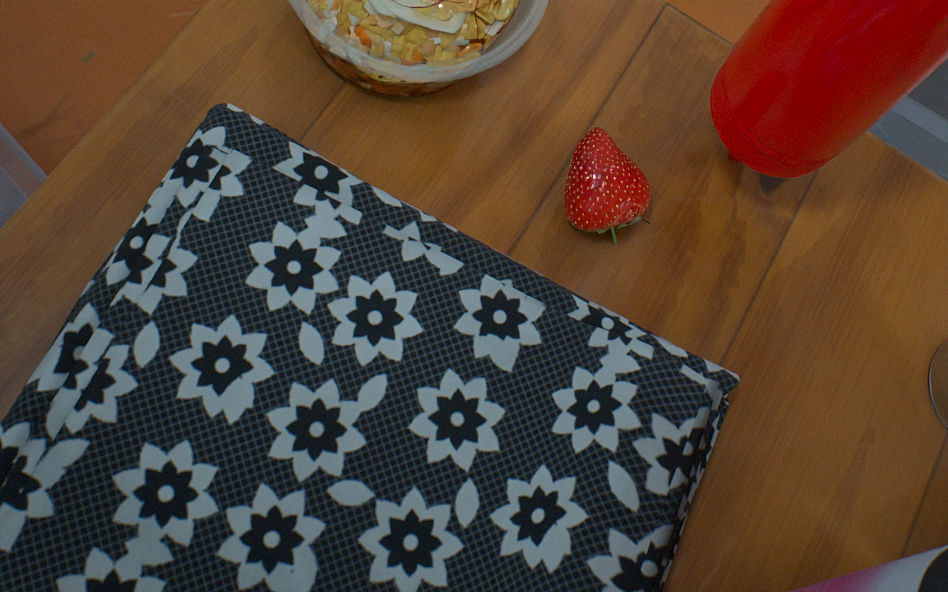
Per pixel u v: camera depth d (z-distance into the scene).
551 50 0.691
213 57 0.642
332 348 0.546
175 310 0.538
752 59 0.588
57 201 0.591
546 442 0.546
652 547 0.533
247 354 0.536
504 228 0.637
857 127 0.580
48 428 0.506
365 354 0.548
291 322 0.547
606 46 0.700
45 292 0.571
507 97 0.671
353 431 0.532
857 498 0.616
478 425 0.546
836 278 0.668
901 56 0.521
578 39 0.698
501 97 0.670
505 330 0.568
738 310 0.647
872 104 0.558
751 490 0.606
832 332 0.654
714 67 0.711
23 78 1.403
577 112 0.677
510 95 0.672
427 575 0.513
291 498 0.515
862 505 0.615
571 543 0.519
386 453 0.531
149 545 0.495
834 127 0.577
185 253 0.550
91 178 0.599
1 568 0.479
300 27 0.661
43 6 1.447
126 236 0.557
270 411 0.528
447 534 0.522
